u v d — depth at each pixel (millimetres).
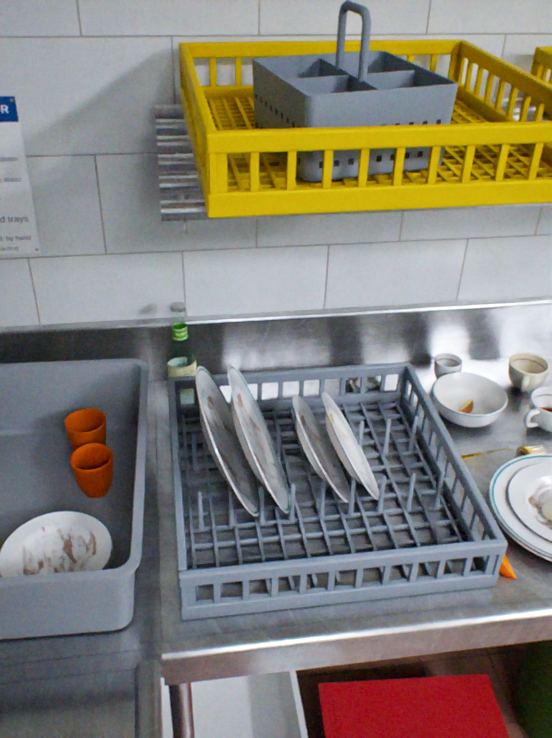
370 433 1486
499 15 1311
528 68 1372
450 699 1790
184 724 1234
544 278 1642
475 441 1473
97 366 1409
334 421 1344
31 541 1168
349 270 1559
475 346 1696
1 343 1514
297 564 1079
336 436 1215
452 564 1212
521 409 1563
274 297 1569
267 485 1138
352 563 1092
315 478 1375
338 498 1314
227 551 1225
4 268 1444
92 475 1266
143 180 1386
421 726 1733
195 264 1499
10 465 1382
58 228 1414
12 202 1367
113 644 1076
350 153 926
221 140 818
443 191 897
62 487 1337
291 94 909
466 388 1576
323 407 1546
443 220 1524
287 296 1572
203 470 1376
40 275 1463
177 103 1316
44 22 1213
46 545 1168
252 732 1890
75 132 1319
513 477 1352
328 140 838
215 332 1573
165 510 1299
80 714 987
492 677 2035
